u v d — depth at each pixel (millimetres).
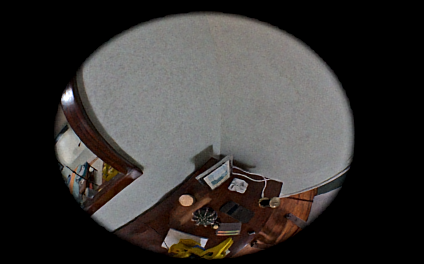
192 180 355
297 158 250
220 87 309
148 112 144
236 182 301
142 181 172
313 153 165
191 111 247
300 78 82
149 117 151
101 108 59
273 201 130
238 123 390
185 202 221
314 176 160
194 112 260
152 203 217
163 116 179
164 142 210
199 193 289
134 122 126
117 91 71
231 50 141
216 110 367
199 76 201
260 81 194
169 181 279
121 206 85
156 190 228
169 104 177
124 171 105
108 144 82
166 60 101
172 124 210
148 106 138
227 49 143
